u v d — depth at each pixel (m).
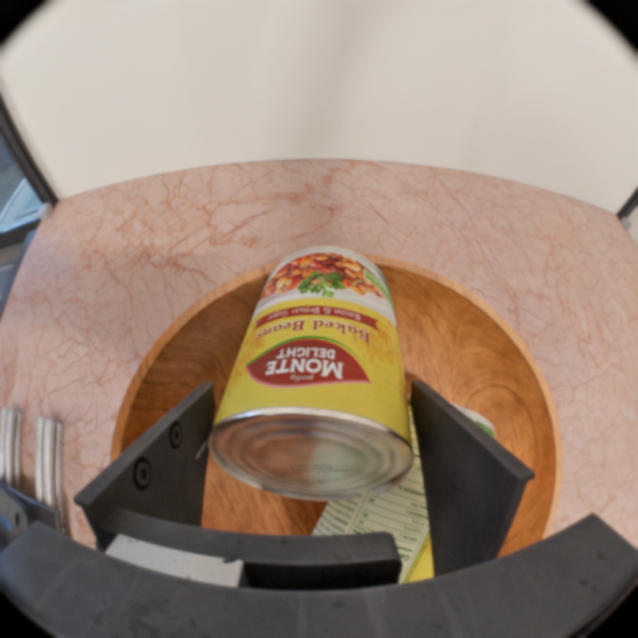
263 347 0.108
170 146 0.296
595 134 0.237
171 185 0.318
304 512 0.172
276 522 0.166
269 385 0.091
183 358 0.168
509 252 0.289
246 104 0.263
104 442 0.192
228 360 0.190
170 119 0.262
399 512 0.107
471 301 0.168
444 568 0.063
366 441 0.091
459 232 0.296
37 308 0.242
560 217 0.331
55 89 0.171
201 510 0.085
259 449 0.102
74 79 0.172
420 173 0.338
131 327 0.238
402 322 0.202
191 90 0.235
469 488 0.061
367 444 0.093
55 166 0.267
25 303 0.244
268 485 0.126
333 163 0.337
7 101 0.143
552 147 0.283
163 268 0.265
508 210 0.322
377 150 0.329
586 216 0.344
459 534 0.060
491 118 0.267
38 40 0.100
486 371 0.181
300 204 0.303
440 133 0.299
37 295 0.249
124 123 0.250
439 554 0.069
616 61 0.116
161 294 0.253
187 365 0.172
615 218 0.362
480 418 0.126
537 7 0.112
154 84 0.217
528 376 0.154
